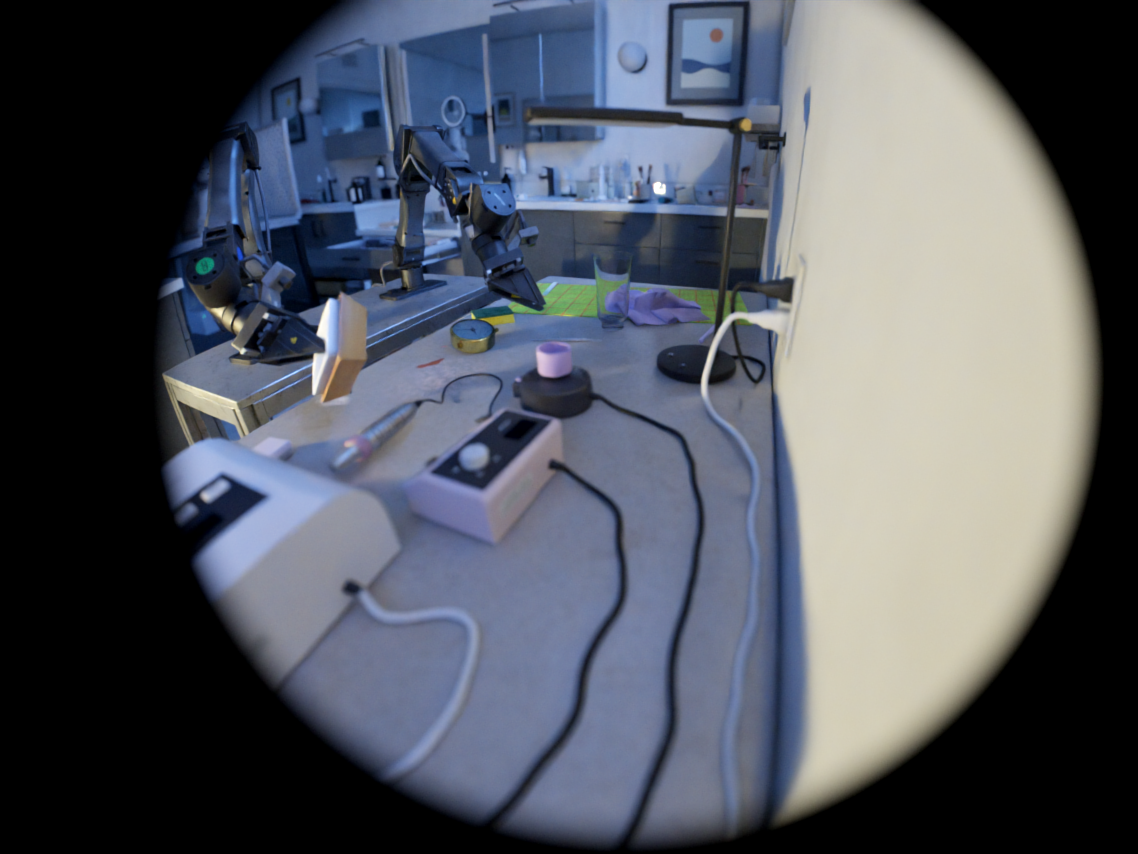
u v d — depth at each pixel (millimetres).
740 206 1880
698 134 2220
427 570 327
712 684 251
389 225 2522
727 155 2226
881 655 122
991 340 93
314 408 551
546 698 242
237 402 565
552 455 426
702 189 2330
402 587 310
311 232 2597
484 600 305
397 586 311
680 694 246
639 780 201
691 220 1913
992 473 86
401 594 304
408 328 912
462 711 231
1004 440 83
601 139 2373
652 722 231
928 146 140
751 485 428
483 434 403
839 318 264
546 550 351
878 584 139
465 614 287
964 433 101
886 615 127
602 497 403
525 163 2518
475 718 228
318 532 258
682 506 400
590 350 749
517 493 371
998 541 78
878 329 184
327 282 2812
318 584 259
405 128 777
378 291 1126
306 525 248
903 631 112
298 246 2433
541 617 294
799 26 820
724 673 258
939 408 117
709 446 489
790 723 205
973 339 102
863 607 148
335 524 271
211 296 459
